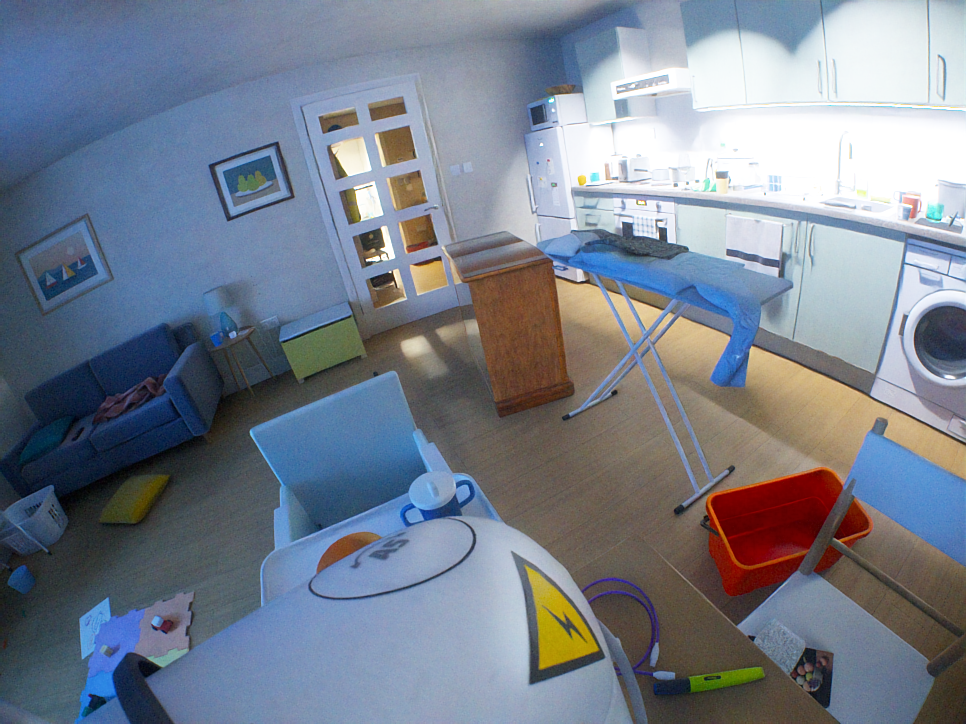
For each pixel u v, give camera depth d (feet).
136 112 6.171
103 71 3.955
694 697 1.133
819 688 1.482
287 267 9.879
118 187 7.082
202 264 8.814
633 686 0.333
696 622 1.392
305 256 9.989
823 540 1.973
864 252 4.498
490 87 10.224
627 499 4.928
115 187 7.042
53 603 4.253
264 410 9.010
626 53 7.830
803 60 4.492
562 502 5.133
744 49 5.282
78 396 7.349
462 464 6.175
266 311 10.042
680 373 7.060
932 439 4.049
